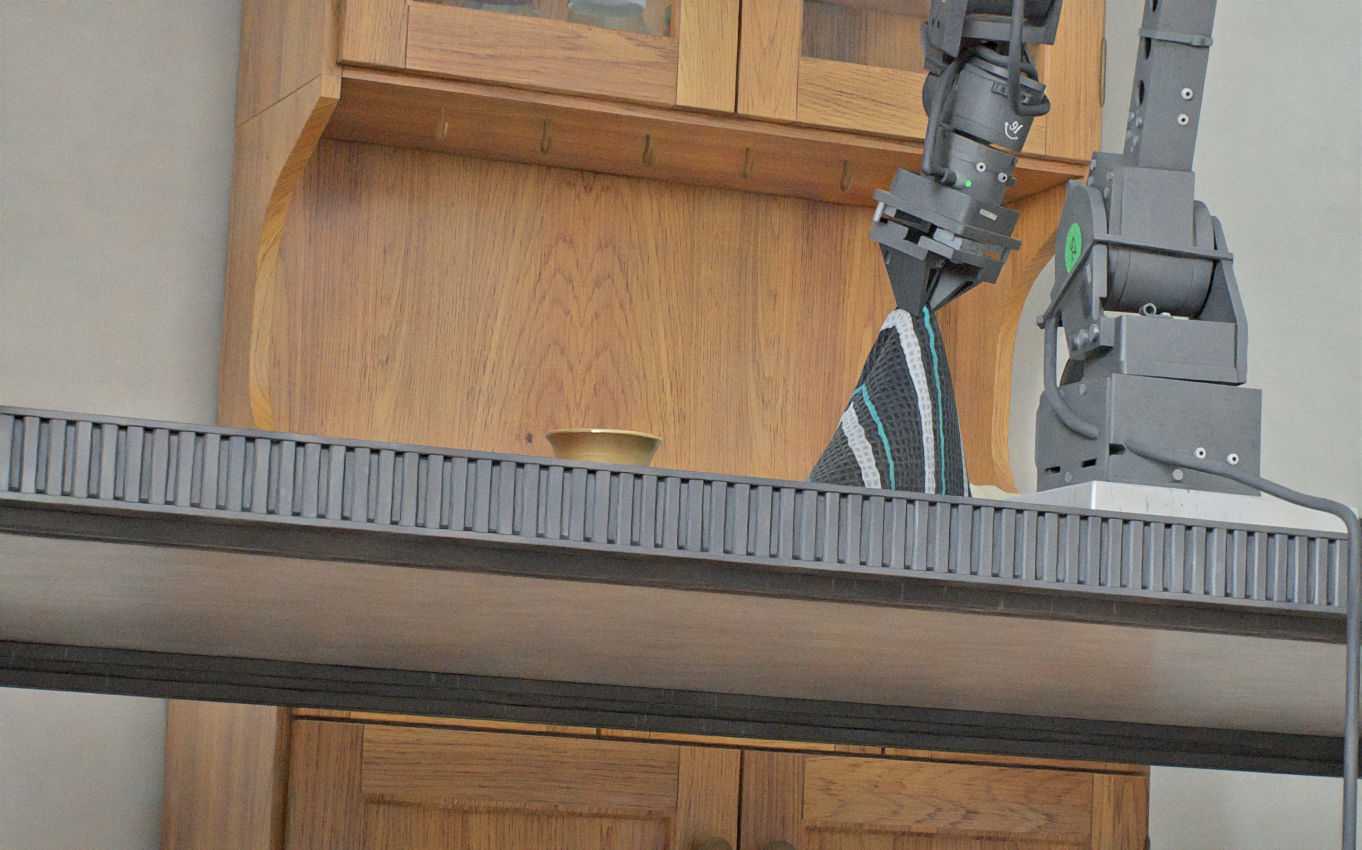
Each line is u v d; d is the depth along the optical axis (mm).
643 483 1920
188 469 1833
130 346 3687
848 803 3490
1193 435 2133
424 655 3036
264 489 1846
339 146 3758
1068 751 3428
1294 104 4222
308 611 2671
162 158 3719
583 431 2438
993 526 1990
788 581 1986
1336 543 2066
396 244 3770
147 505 1823
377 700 3195
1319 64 4240
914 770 3519
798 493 1954
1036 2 2532
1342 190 4234
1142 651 2685
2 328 3640
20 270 3653
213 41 3752
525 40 3536
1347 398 4207
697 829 3430
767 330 3914
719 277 3900
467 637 2835
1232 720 3370
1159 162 2192
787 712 3332
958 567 1980
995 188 2550
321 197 3745
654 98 3579
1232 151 4185
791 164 3778
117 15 3717
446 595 2496
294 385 3714
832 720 3355
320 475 1860
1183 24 2174
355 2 3476
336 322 3737
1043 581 1996
